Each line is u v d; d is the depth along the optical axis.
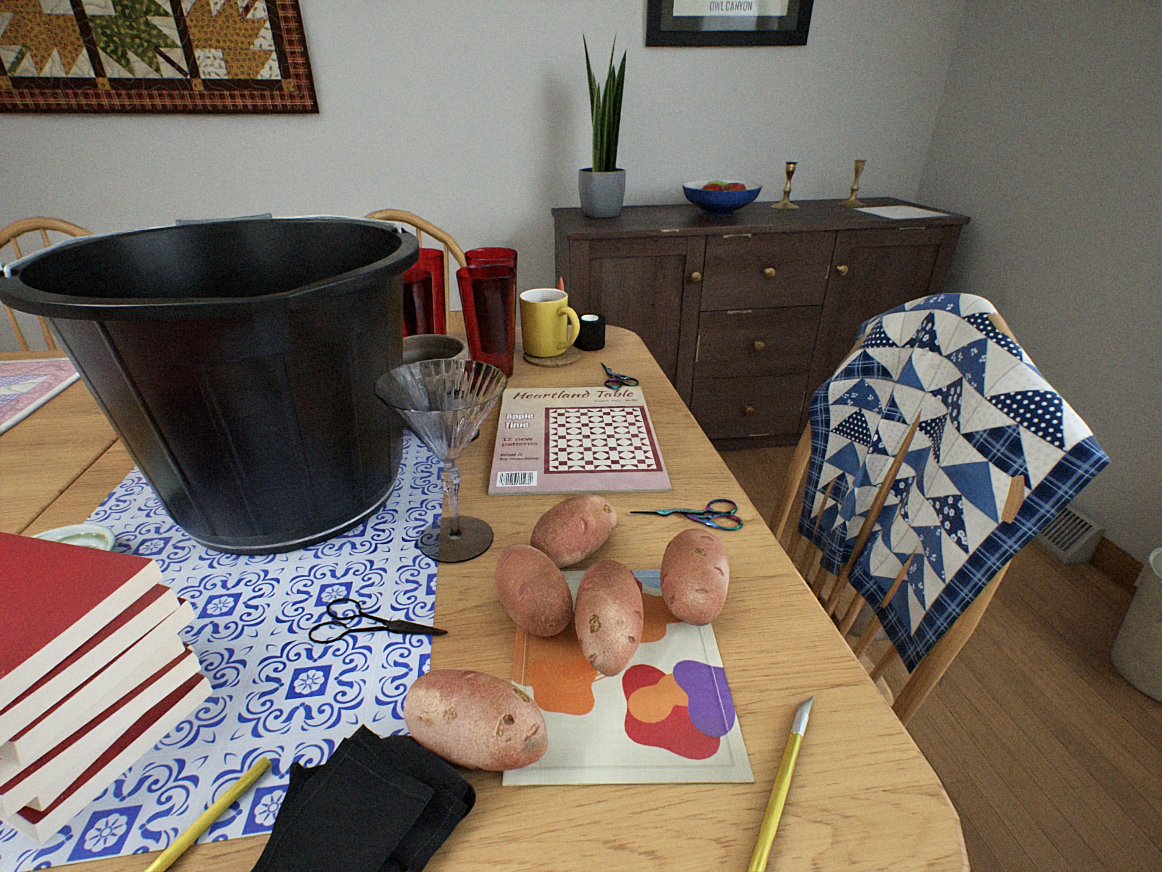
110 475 0.739
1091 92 1.662
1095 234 1.673
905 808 0.393
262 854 0.355
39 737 0.357
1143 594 1.345
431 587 0.567
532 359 1.033
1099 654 1.460
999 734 1.281
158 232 0.656
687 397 2.113
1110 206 1.630
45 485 0.721
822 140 2.198
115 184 1.975
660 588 0.562
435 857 0.369
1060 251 1.775
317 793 0.374
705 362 2.059
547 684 0.472
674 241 1.855
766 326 2.027
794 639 0.512
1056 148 1.768
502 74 1.971
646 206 2.173
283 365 0.500
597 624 0.458
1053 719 1.312
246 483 0.546
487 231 2.189
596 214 1.967
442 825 0.375
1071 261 1.744
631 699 0.460
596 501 0.593
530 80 1.989
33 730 0.354
